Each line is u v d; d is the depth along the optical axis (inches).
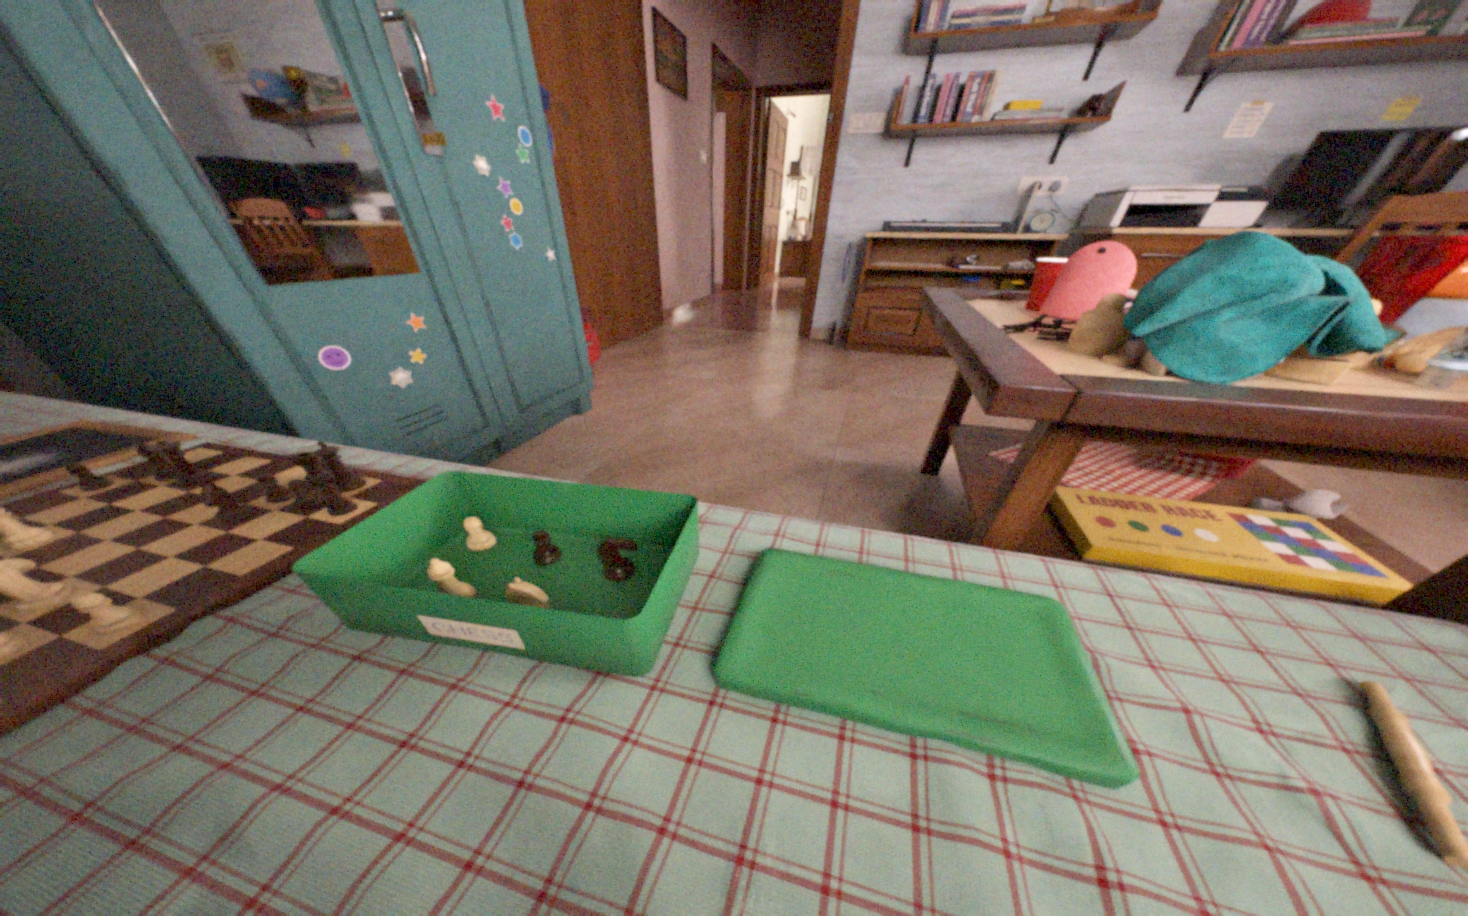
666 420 62.80
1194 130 73.87
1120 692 10.19
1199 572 24.83
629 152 90.77
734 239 187.28
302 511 15.72
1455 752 9.10
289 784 8.32
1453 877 7.23
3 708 9.25
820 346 104.29
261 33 24.50
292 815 7.80
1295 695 10.19
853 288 102.71
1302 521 27.82
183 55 22.14
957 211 88.86
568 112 73.19
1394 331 16.73
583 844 7.49
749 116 160.58
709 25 119.12
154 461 17.22
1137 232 66.31
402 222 33.91
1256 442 18.95
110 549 13.78
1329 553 25.03
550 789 8.21
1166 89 71.95
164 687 10.12
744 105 158.64
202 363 28.51
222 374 28.67
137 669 10.39
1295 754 9.07
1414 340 19.57
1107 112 70.79
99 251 24.59
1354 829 7.80
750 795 8.31
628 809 7.90
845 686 9.86
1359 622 12.21
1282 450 18.88
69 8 19.23
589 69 75.28
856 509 43.14
